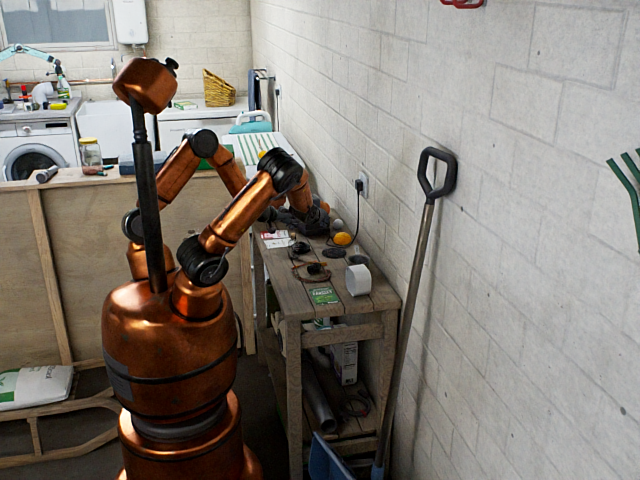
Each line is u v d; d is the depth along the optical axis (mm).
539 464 1272
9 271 2701
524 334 1282
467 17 1394
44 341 2870
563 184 1101
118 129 4542
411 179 1830
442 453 1796
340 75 2494
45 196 2607
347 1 2299
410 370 2001
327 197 2926
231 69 5131
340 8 2401
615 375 1012
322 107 2852
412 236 1867
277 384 2524
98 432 2579
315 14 2813
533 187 1197
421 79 1685
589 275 1054
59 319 2796
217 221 1571
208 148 1904
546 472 1249
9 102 4636
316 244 2425
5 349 2842
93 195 2651
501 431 1423
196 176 2663
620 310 985
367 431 2267
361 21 2157
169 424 1835
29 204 2563
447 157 1516
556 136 1108
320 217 1938
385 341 2062
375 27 2017
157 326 1636
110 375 1762
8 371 2453
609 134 971
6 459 2392
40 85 4643
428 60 1627
